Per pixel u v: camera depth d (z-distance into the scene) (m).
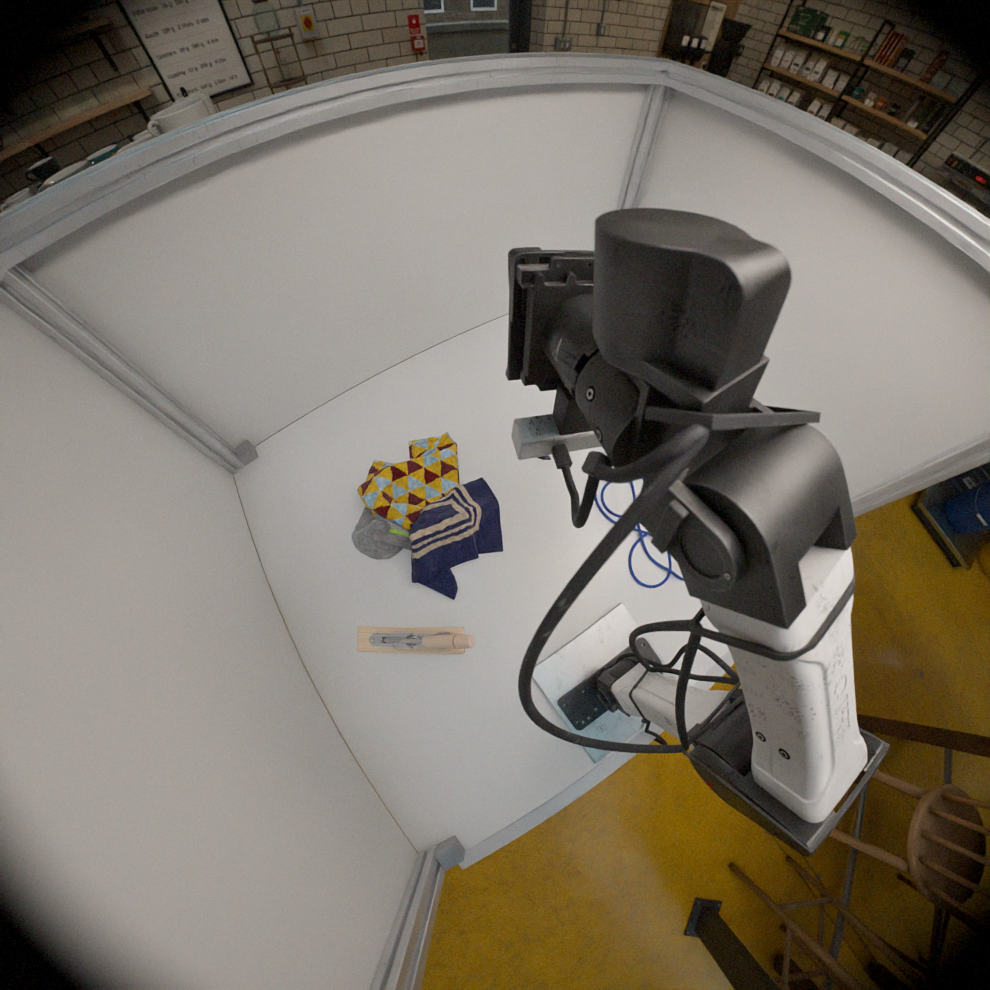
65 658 0.192
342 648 0.612
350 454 0.758
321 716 0.535
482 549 0.684
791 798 0.151
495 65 0.349
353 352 0.740
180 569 0.404
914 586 1.538
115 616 0.262
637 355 0.124
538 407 0.809
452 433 0.780
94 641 0.225
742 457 0.123
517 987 0.890
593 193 0.692
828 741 0.131
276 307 0.538
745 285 0.080
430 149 0.450
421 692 0.589
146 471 0.418
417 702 0.582
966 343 0.345
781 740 0.152
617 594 0.661
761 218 0.525
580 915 1.015
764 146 0.435
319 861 0.301
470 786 0.528
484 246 0.690
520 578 0.670
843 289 0.473
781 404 0.731
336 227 0.484
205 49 1.116
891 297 0.410
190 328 0.458
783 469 0.113
